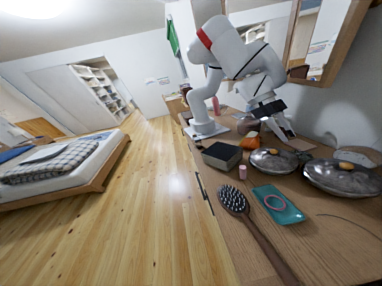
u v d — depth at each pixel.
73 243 0.923
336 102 0.350
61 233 1.013
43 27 1.652
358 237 0.212
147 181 1.357
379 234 0.210
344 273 0.182
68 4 1.355
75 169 1.208
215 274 0.643
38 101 3.008
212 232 0.812
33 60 2.517
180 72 2.961
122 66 2.815
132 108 6.279
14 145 2.316
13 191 1.134
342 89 0.327
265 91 0.340
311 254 0.205
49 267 0.817
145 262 0.742
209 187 0.361
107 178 1.544
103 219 1.051
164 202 1.082
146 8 1.733
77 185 1.216
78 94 3.006
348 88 0.316
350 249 0.201
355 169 0.257
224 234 0.253
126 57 2.720
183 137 2.155
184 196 1.096
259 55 0.313
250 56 0.316
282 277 0.180
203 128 0.638
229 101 1.022
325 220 0.241
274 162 0.325
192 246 0.767
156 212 1.013
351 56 0.289
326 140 0.418
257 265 0.206
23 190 1.145
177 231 0.858
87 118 3.425
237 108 0.937
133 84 3.090
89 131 3.730
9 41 1.799
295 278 0.176
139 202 1.133
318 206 0.264
